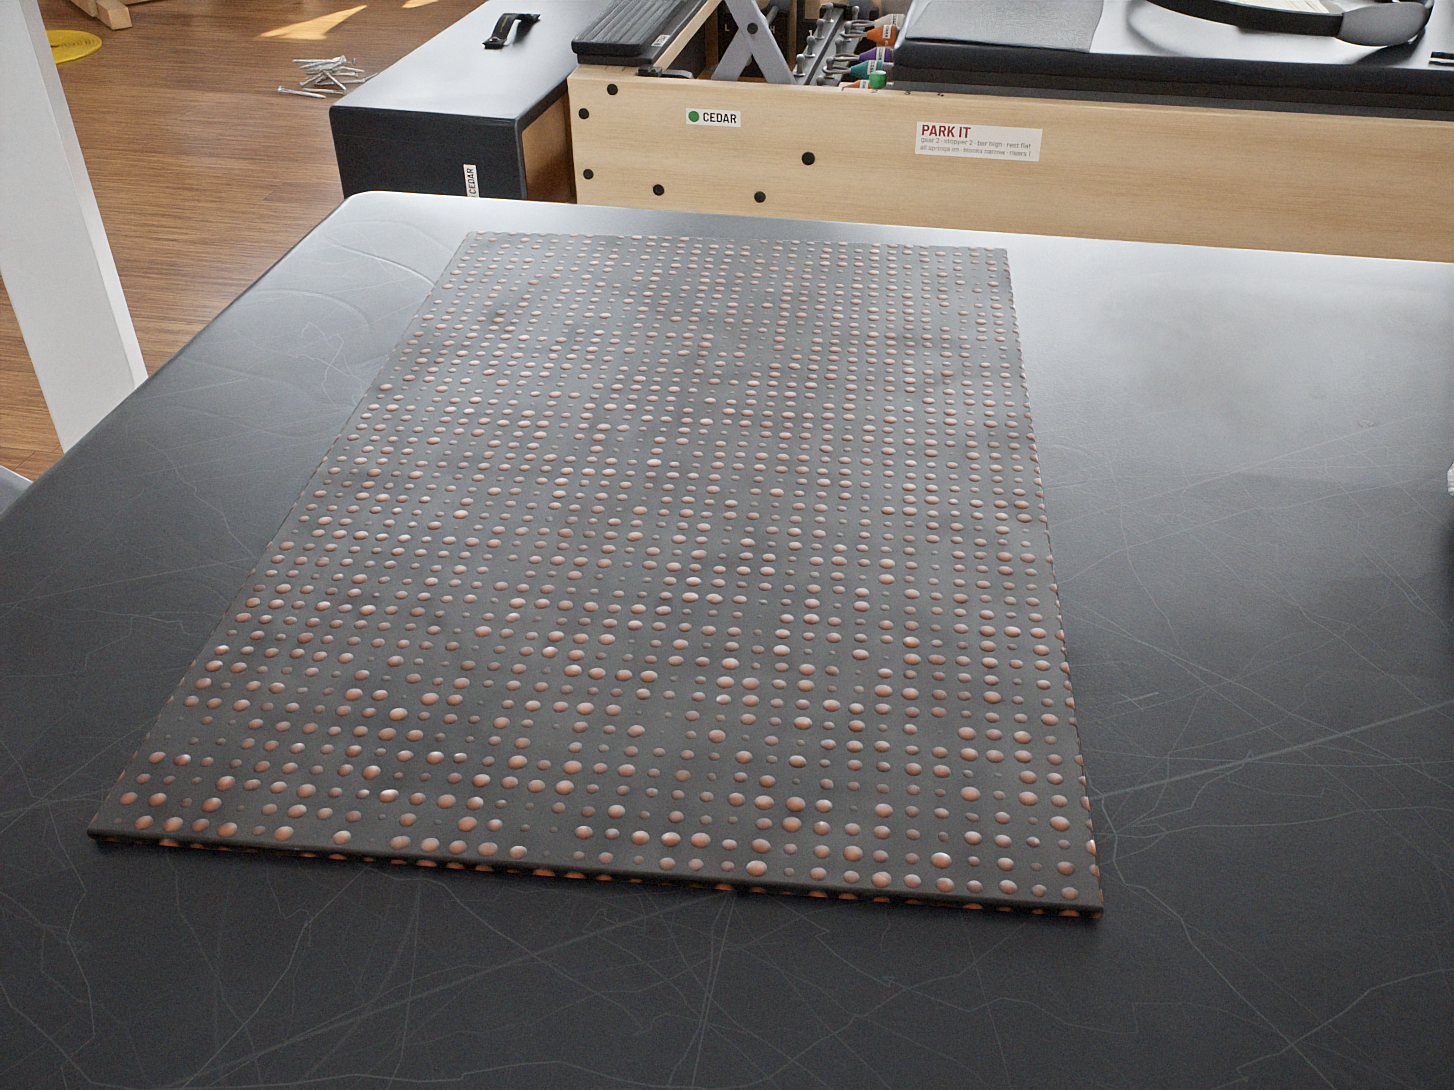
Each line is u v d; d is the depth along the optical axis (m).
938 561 0.338
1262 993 0.240
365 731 0.292
